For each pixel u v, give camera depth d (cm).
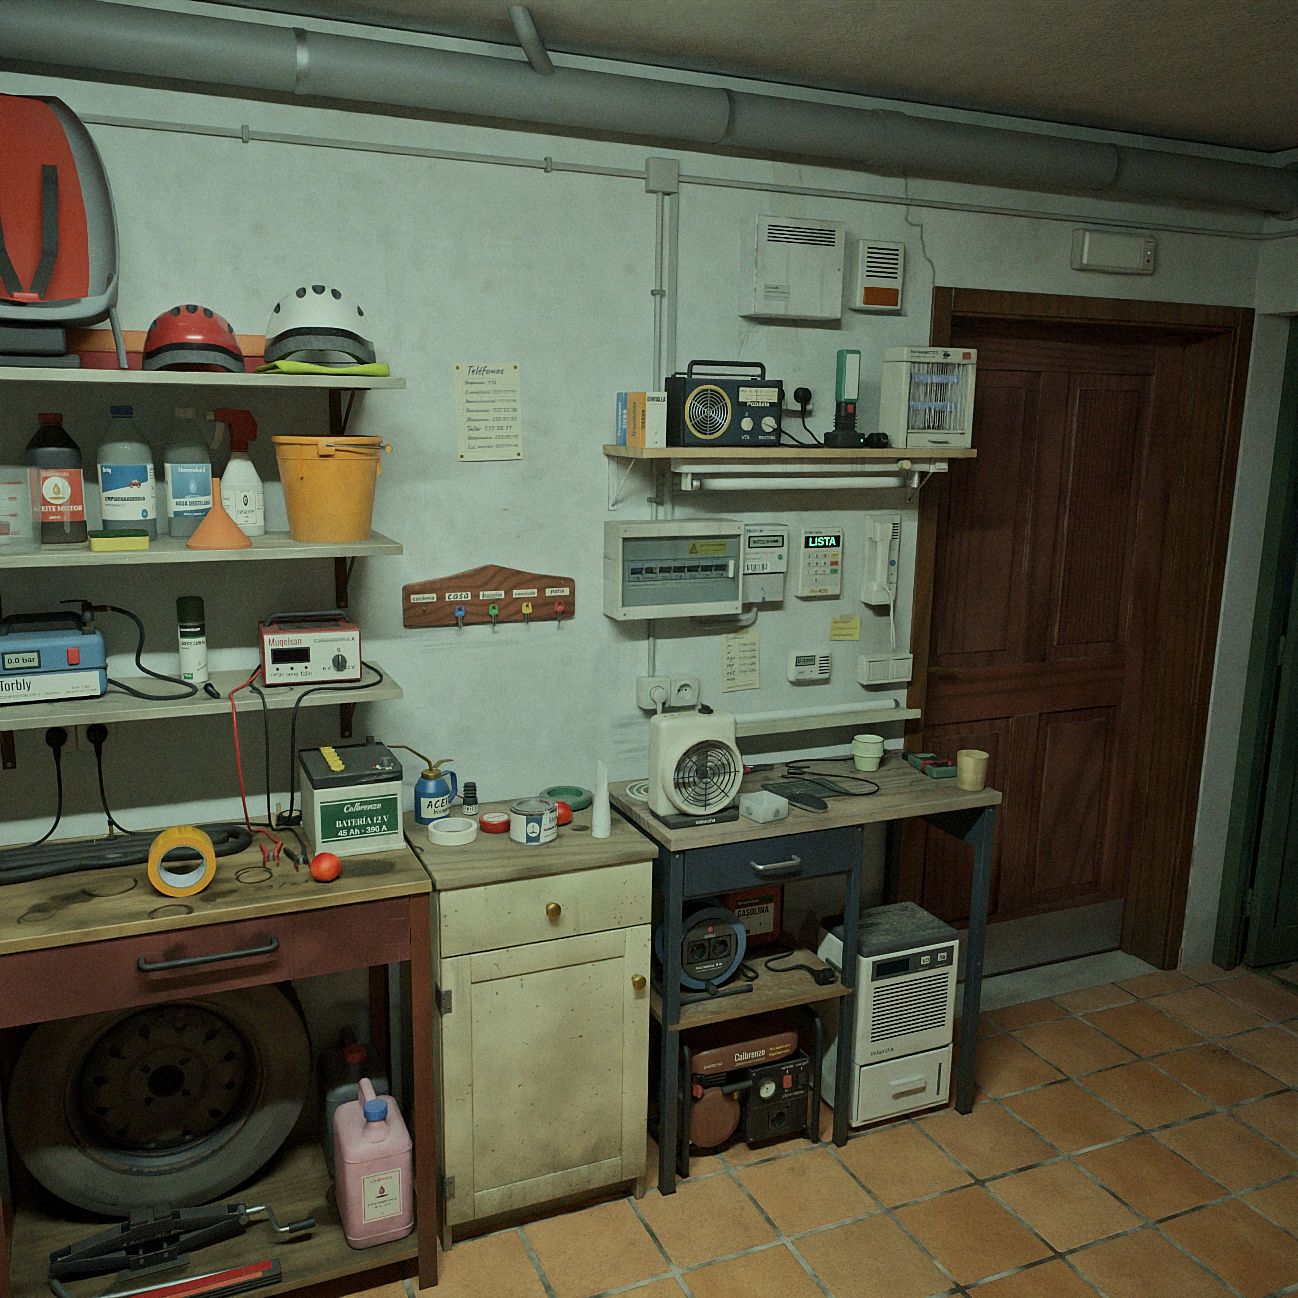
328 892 214.4
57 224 206.8
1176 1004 359.3
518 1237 253.7
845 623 306.6
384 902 218.9
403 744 265.7
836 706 308.2
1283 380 349.3
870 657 307.5
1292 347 346.0
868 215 286.9
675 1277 242.9
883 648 313.2
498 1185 249.4
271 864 227.0
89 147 211.1
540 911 240.4
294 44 217.6
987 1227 259.3
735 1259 248.2
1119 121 302.8
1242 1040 339.1
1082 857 379.9
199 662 234.0
